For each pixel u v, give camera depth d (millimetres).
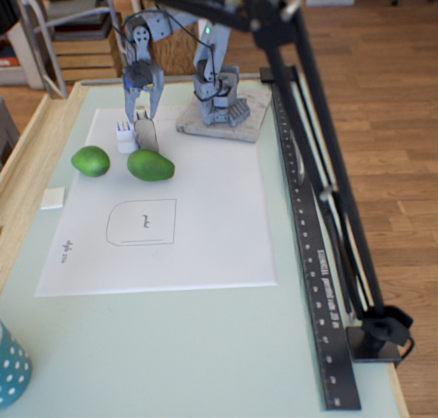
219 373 506
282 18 291
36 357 529
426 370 1397
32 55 2648
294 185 725
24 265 633
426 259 1717
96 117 913
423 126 2369
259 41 311
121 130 797
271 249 637
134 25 642
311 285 580
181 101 948
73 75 2800
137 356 525
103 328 554
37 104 2686
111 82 1012
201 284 597
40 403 488
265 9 284
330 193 388
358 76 2793
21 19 2720
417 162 2150
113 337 544
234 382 498
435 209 1913
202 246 646
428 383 1366
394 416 465
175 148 825
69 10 2473
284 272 607
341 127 2390
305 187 721
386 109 2503
